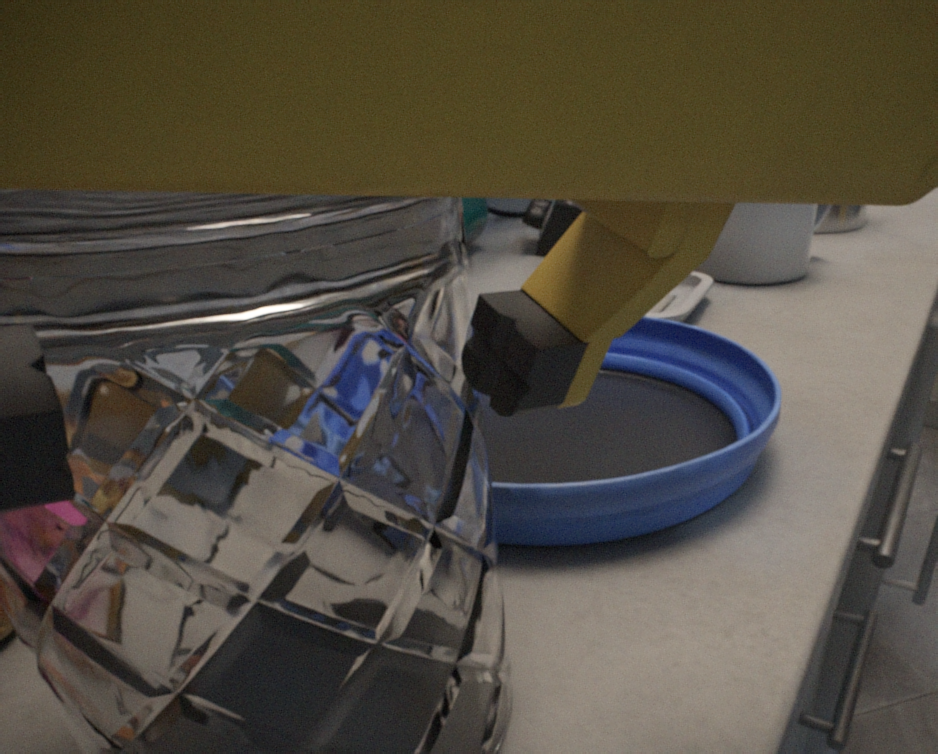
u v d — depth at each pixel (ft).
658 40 0.236
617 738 0.597
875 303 1.603
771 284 1.750
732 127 0.282
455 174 0.232
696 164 0.286
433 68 0.202
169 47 0.165
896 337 1.412
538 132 0.235
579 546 0.832
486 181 0.240
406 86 0.201
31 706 0.640
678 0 0.230
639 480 0.769
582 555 0.817
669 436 1.040
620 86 0.240
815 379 1.240
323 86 0.189
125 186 0.185
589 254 0.389
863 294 1.663
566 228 1.997
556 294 0.394
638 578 0.779
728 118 0.277
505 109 0.223
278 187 0.206
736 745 0.589
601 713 0.620
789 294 1.675
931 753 3.712
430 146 0.218
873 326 1.470
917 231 2.223
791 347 1.376
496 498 0.767
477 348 0.409
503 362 0.396
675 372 1.198
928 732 3.827
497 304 0.389
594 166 0.259
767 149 0.302
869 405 1.145
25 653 0.698
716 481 0.832
